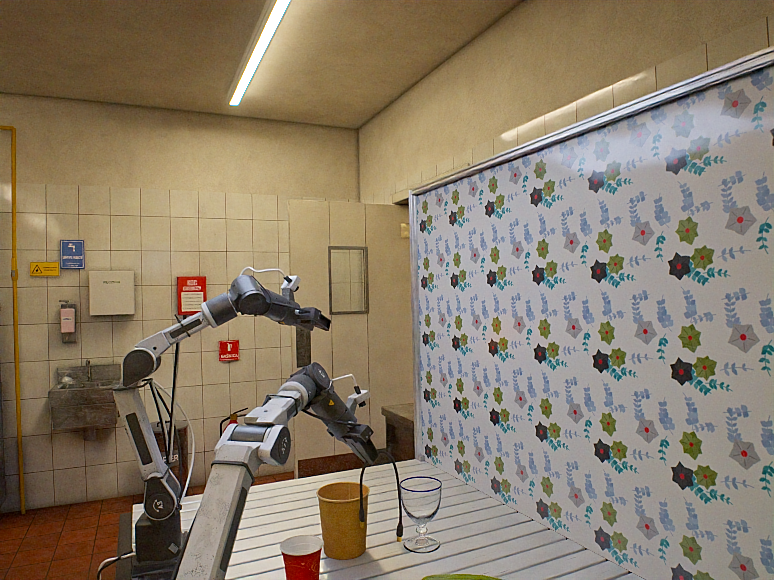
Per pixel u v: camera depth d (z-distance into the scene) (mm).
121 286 3633
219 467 750
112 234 3735
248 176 4143
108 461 3704
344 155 4480
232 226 4088
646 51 1937
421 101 3513
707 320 886
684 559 926
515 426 1356
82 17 2569
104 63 3095
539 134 2484
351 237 3740
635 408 1022
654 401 983
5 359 3450
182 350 3925
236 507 718
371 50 3058
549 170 1225
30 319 3515
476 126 2948
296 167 4305
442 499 1446
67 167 3618
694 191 902
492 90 2805
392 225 3862
